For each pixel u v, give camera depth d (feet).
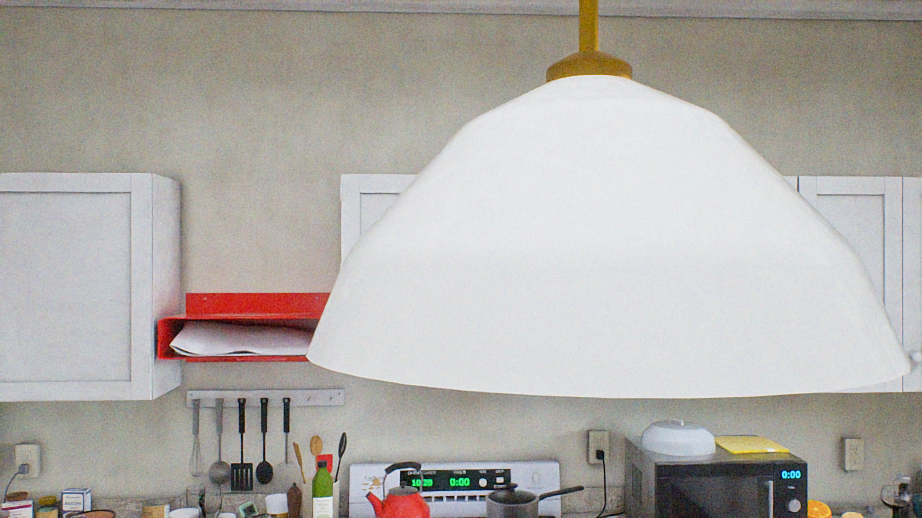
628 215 1.119
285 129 9.247
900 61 9.657
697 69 9.518
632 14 9.445
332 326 1.317
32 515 8.585
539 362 1.033
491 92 9.380
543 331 1.048
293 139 9.252
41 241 8.093
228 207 9.210
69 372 8.108
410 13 9.328
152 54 9.163
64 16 9.108
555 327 1.047
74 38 9.114
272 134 9.238
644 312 1.039
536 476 9.161
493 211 1.181
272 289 9.237
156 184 8.301
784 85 9.577
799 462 8.121
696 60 9.517
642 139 1.235
